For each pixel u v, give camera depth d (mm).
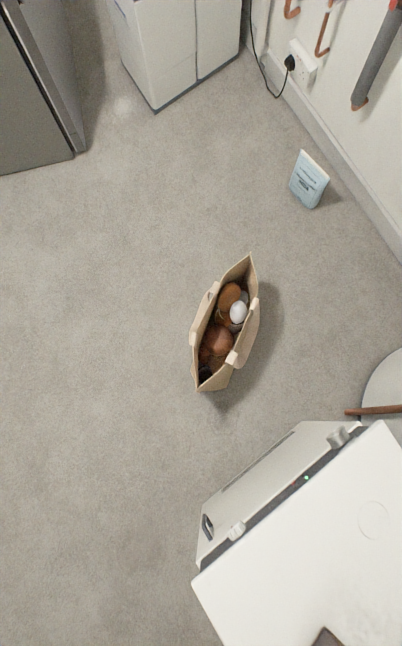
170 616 1581
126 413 1710
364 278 1811
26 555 1616
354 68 1483
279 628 798
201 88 1968
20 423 1702
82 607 1585
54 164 1899
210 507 1400
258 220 1855
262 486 1124
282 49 1799
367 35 1355
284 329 1772
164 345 1758
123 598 1591
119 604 1588
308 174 1685
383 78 1390
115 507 1648
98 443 1689
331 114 1736
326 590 809
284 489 950
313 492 841
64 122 1680
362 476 846
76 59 1993
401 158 1510
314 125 1858
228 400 1721
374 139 1584
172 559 1616
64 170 1894
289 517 832
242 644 793
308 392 1727
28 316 1778
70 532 1631
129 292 1797
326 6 1337
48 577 1603
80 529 1633
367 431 865
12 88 1458
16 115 1575
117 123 1935
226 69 1986
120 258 1823
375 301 1794
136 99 1957
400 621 800
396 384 1390
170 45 1662
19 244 1833
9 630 1571
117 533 1631
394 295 1798
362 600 806
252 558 819
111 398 1720
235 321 1606
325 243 1838
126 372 1739
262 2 1639
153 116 1942
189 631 1572
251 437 1696
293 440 1392
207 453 1684
